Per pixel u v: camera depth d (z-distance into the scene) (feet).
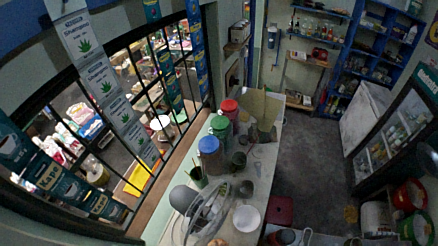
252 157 2.914
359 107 5.383
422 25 2.926
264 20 6.116
